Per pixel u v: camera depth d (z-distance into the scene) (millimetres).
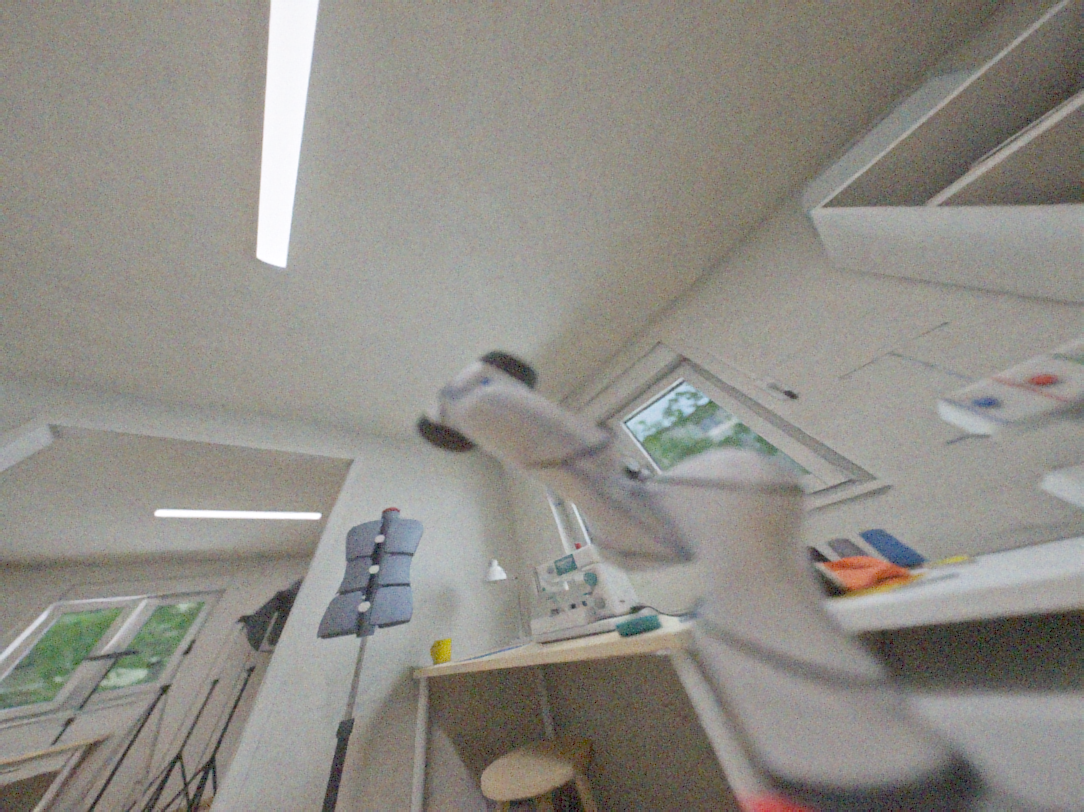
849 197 828
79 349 1280
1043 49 642
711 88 985
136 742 2342
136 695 2552
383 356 1604
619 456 286
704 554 232
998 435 491
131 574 3021
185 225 1016
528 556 1852
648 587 1174
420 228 1153
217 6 706
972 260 686
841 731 156
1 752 2072
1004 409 449
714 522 234
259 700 946
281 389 1655
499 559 1824
